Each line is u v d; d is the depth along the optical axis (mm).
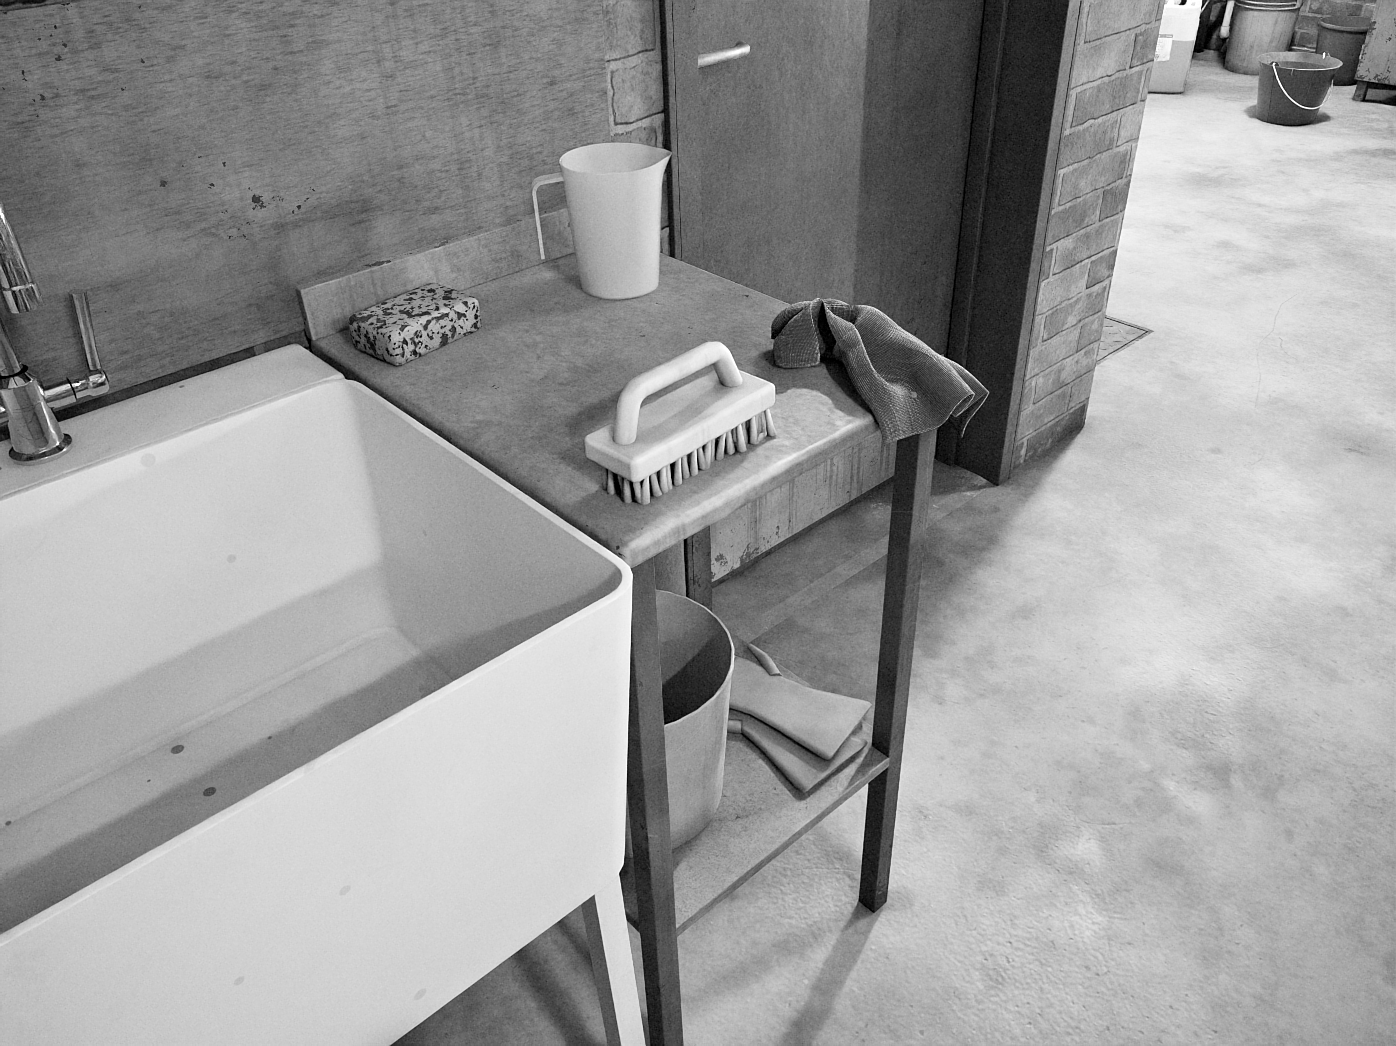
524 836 910
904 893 1642
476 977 957
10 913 998
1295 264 3523
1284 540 2331
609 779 959
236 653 1192
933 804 1778
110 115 1022
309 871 755
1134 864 1674
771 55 1759
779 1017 1487
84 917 644
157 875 667
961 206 2276
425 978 905
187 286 1131
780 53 1770
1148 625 2120
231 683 1201
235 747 1158
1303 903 1612
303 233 1191
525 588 1018
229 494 1124
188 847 673
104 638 1089
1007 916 1606
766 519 2251
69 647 1069
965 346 2419
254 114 1108
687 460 985
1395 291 3338
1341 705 1936
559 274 1373
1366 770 1814
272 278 1188
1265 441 2656
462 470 1029
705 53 1591
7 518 991
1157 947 1559
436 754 790
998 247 2268
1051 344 2449
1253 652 2052
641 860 1158
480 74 1256
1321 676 1996
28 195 1003
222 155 1103
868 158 2018
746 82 1746
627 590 861
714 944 1580
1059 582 2234
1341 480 2511
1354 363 2969
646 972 1278
